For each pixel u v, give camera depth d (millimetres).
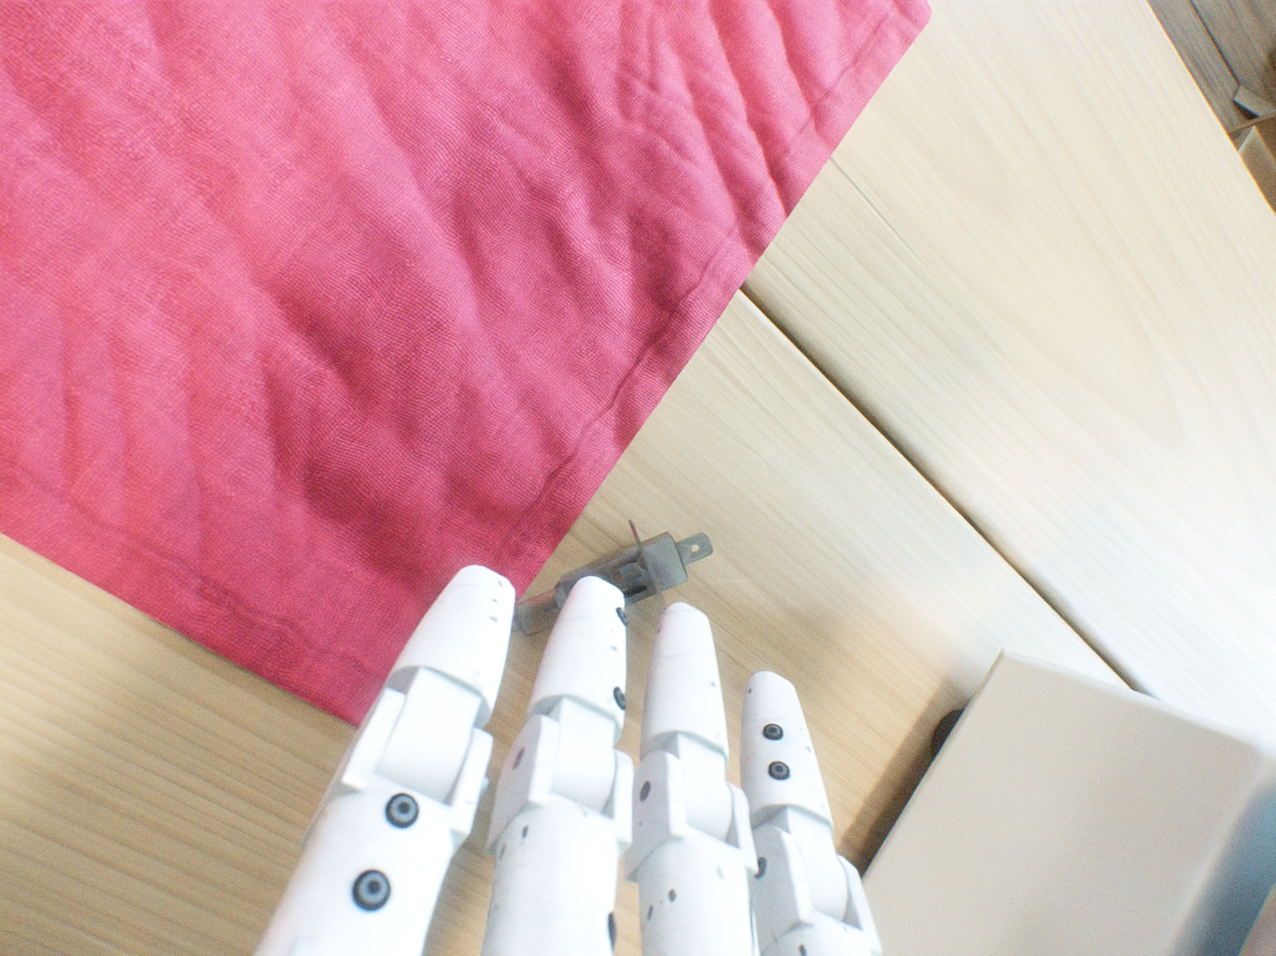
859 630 190
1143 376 223
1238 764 132
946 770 178
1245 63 1598
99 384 126
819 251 178
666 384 165
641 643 168
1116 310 217
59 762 129
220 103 130
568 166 153
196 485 132
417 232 143
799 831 97
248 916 141
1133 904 130
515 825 74
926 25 185
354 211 139
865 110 180
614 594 114
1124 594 227
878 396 187
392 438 144
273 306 135
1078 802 149
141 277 127
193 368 131
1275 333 245
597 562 153
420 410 146
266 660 139
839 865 95
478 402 150
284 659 140
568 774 81
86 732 130
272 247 134
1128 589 227
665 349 163
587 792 81
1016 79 197
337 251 138
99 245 125
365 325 141
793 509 180
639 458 165
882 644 193
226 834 139
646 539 167
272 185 134
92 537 127
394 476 145
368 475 143
